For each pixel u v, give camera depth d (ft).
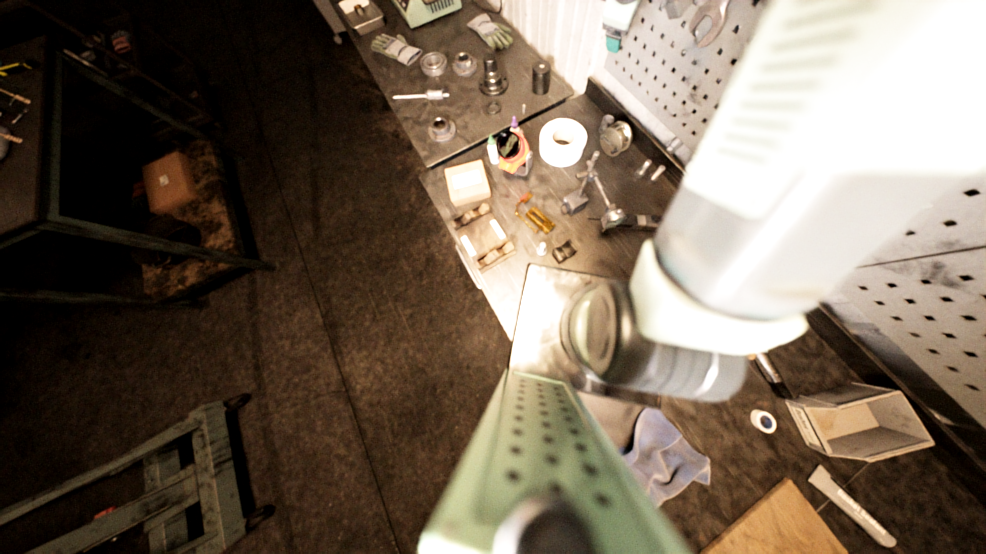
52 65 3.675
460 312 4.962
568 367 1.187
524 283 1.332
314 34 7.925
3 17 8.870
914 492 1.595
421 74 3.168
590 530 0.245
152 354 4.920
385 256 5.405
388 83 3.138
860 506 1.522
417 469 4.160
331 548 3.875
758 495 1.619
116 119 5.458
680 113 1.941
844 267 0.371
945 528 1.536
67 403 4.688
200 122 6.217
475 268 2.182
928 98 0.225
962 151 0.261
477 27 3.328
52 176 3.044
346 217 5.750
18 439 4.524
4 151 2.958
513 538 0.241
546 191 2.404
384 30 3.475
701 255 0.437
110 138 6.812
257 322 5.047
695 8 1.514
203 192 5.169
